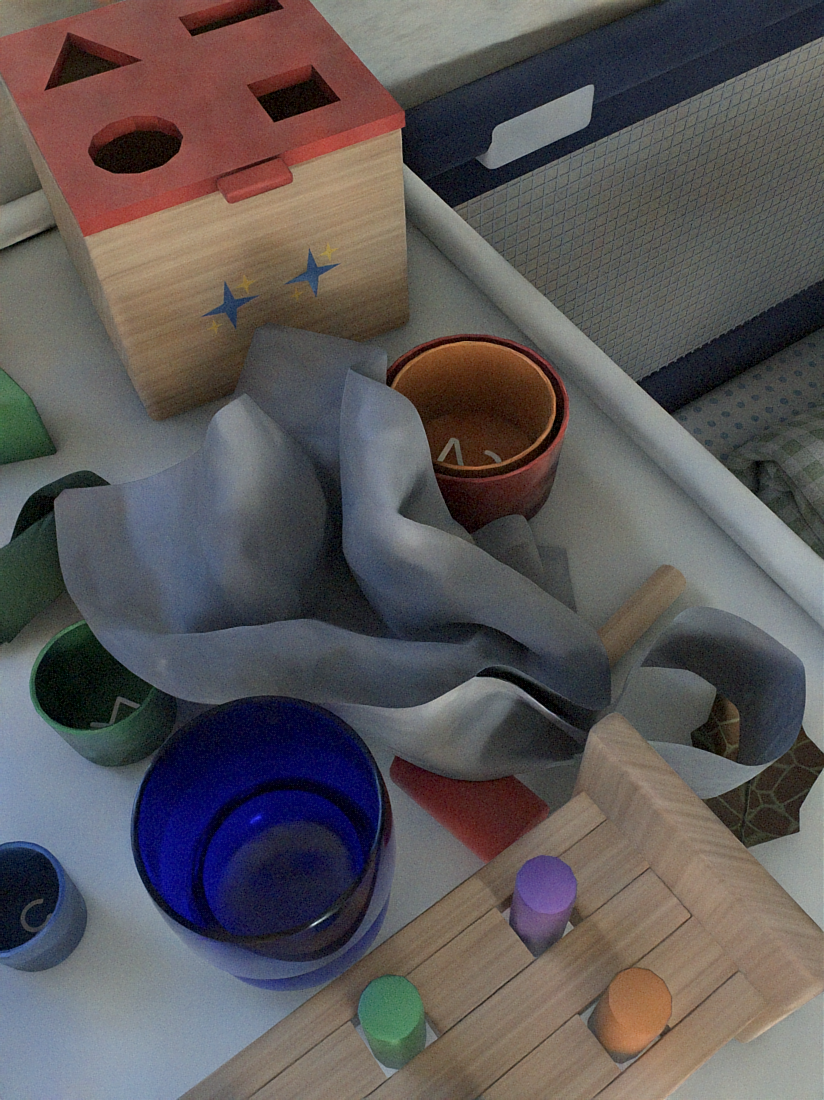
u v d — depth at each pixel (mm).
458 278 614
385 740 384
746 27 842
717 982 342
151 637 410
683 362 1235
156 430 558
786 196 1187
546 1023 337
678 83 878
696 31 813
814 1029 389
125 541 476
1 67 513
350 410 427
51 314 609
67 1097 385
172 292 499
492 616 416
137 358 520
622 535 512
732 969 344
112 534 476
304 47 513
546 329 562
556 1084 327
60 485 494
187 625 455
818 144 1148
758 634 420
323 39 517
